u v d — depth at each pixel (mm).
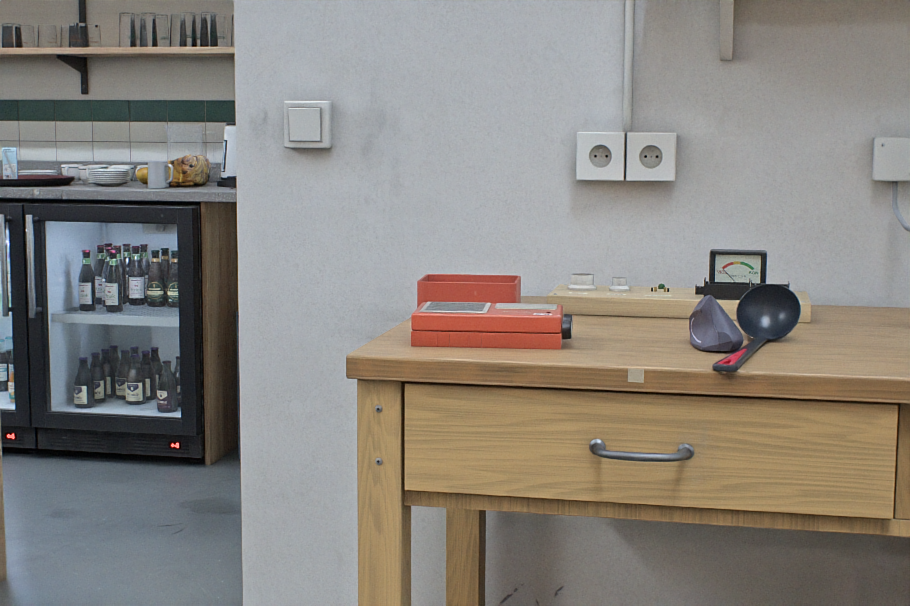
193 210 4536
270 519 2587
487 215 2432
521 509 1810
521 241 2426
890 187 2289
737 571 2421
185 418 4619
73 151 5260
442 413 1797
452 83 2416
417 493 1836
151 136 5189
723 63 2319
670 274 2380
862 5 2263
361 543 1845
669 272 2380
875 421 1687
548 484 1780
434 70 2419
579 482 1771
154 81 5167
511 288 2075
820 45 2284
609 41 2352
